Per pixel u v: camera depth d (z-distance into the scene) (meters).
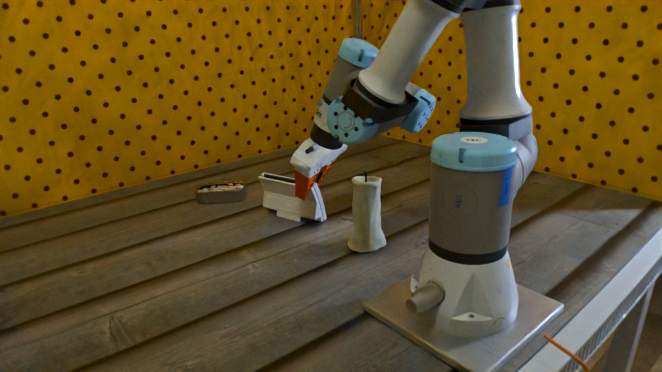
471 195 0.449
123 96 0.997
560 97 0.932
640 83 0.800
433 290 0.481
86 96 0.949
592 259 0.638
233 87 1.160
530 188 0.918
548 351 0.470
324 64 1.322
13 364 0.478
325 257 0.692
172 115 1.078
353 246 0.705
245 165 1.168
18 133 0.882
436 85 1.188
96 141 0.983
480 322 0.474
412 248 0.705
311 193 0.785
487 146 0.449
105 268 0.685
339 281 0.625
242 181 0.966
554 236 0.713
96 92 0.959
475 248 0.466
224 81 1.141
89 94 0.951
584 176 0.929
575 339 0.484
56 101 0.914
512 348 0.459
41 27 0.864
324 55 1.315
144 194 0.996
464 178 0.446
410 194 0.921
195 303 0.589
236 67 1.152
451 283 0.481
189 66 1.076
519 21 0.963
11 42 0.838
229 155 1.199
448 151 0.451
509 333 0.482
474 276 0.475
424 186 0.961
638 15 0.774
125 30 0.967
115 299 0.603
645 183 0.833
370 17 1.318
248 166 1.158
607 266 0.616
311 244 0.735
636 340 0.875
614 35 0.816
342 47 0.649
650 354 1.466
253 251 0.721
